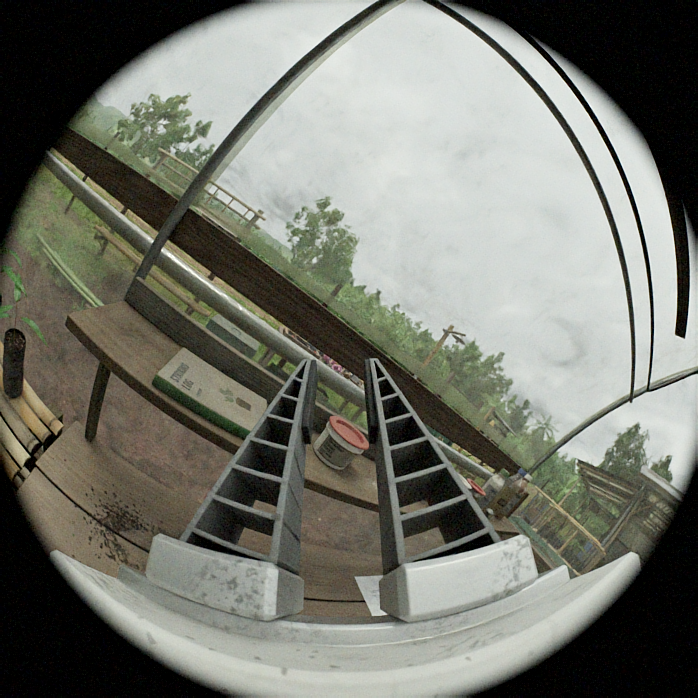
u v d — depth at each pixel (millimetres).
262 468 69
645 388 575
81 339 196
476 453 791
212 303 502
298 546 53
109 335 239
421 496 63
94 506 231
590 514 8061
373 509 381
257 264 468
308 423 73
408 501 63
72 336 1161
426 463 64
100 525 212
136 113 7609
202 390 304
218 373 378
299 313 517
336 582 480
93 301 1557
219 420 290
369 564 613
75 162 224
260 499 64
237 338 2970
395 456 62
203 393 300
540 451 45479
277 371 3320
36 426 203
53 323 1003
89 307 1495
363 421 5249
